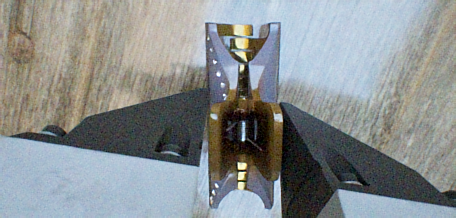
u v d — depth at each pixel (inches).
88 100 6.11
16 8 5.67
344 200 2.47
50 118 6.23
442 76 5.81
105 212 2.04
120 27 5.72
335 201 2.54
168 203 2.17
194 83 5.96
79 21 5.71
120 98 6.08
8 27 5.77
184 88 5.99
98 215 2.02
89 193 2.13
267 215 6.70
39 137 2.55
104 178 2.24
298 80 5.89
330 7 5.53
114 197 2.14
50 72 5.98
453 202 2.82
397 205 2.52
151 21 5.67
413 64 5.76
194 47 5.78
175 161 2.59
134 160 2.41
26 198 2.02
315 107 6.03
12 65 5.96
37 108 6.18
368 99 5.96
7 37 5.82
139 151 2.64
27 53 5.89
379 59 5.75
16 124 6.28
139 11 5.63
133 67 5.91
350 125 6.11
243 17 5.61
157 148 2.88
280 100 6.01
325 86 5.91
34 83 6.04
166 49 5.80
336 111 6.04
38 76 6.00
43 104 6.15
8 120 6.26
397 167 3.34
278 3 5.53
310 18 5.59
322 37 5.67
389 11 5.52
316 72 5.85
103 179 2.23
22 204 1.99
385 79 5.85
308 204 3.18
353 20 5.58
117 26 5.71
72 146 2.51
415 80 5.84
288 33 5.67
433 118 6.03
